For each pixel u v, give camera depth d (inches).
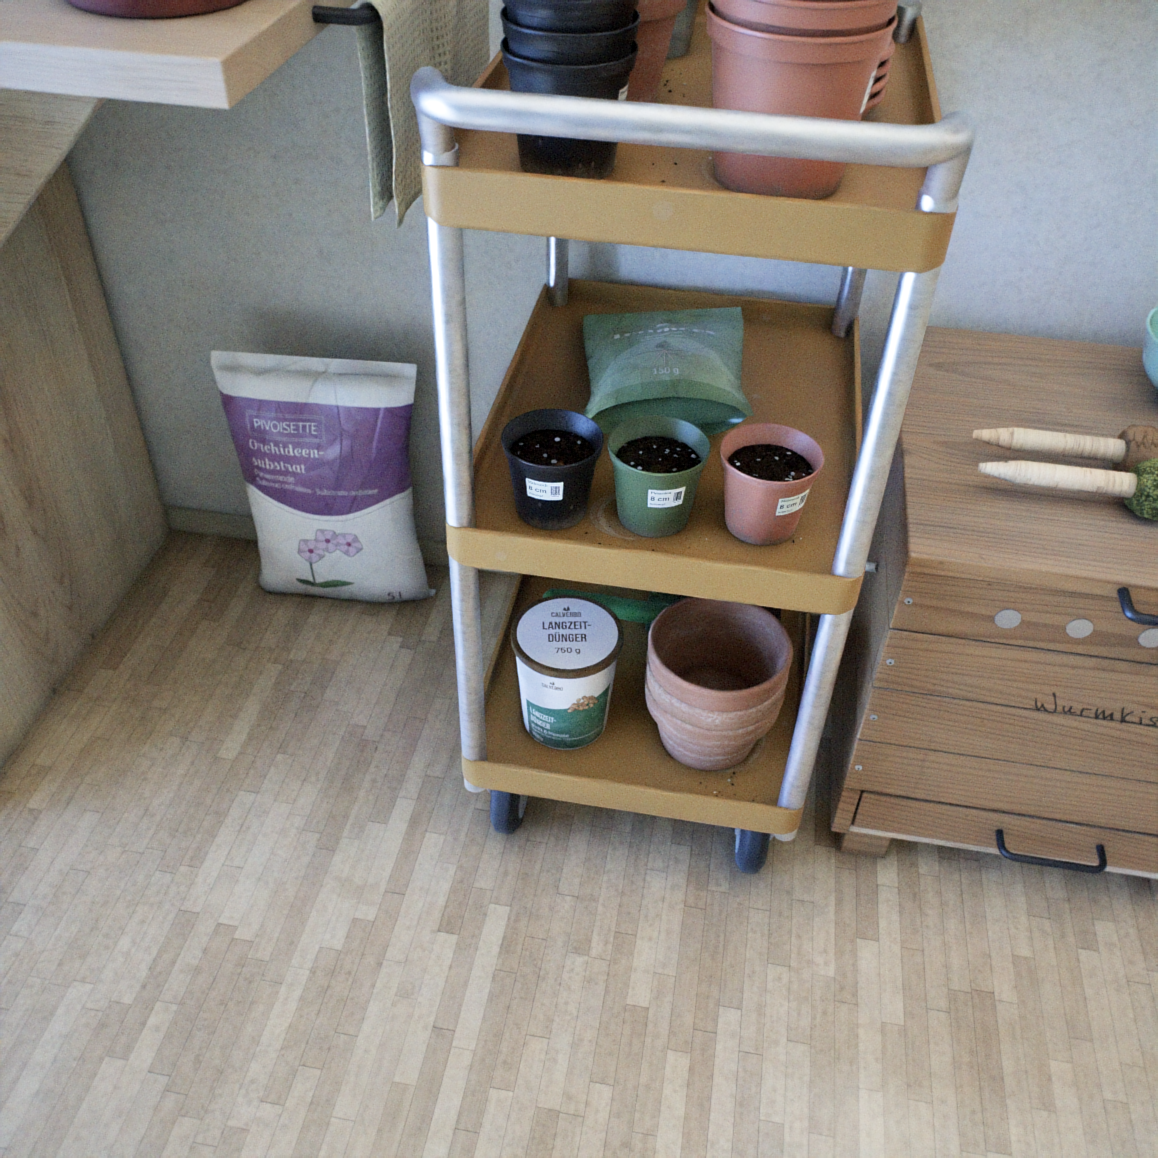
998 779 43.59
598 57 27.64
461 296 31.21
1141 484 37.47
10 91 38.48
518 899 47.40
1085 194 44.50
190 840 49.19
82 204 52.51
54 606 54.27
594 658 42.75
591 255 49.80
